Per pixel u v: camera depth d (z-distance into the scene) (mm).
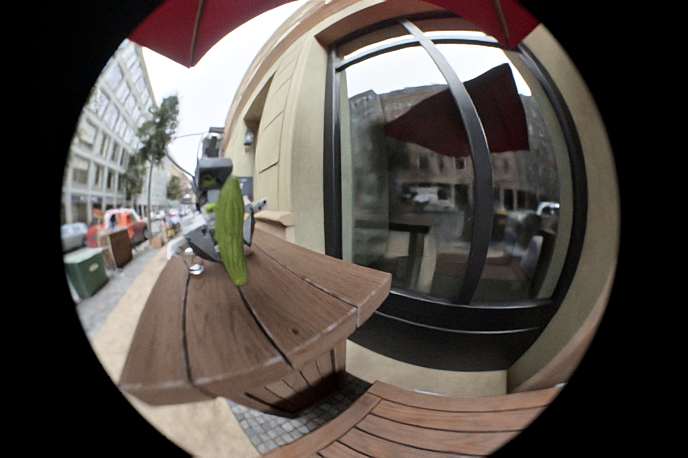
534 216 401
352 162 1432
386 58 962
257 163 1054
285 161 711
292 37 638
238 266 148
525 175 516
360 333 776
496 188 1038
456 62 504
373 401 129
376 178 1838
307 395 228
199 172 131
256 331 119
